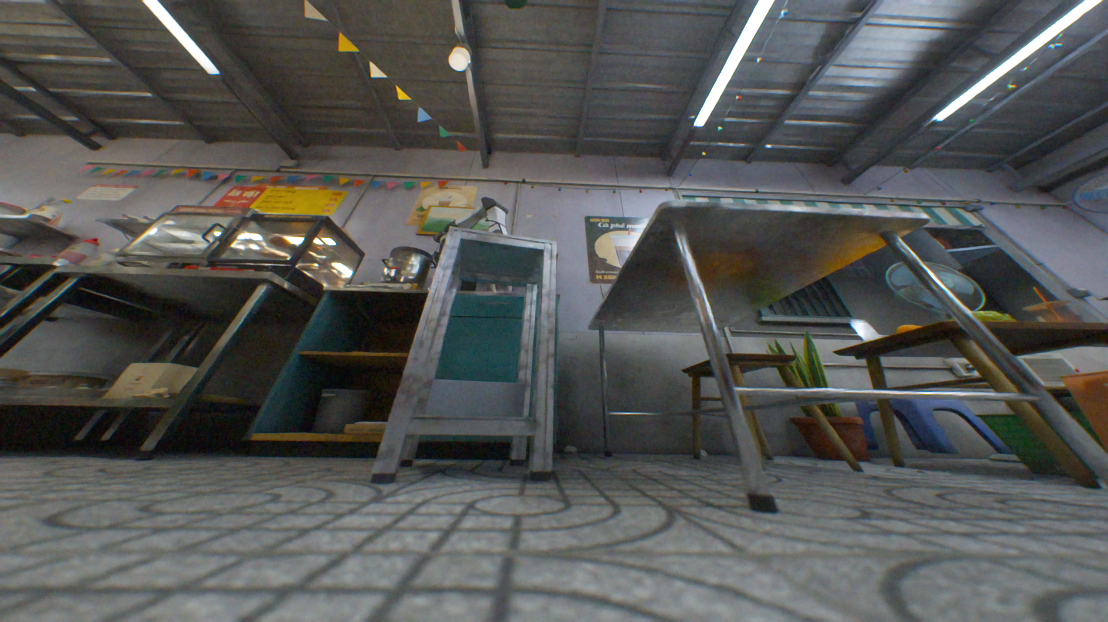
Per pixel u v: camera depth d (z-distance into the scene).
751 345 1.769
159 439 0.881
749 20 1.664
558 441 1.429
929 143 2.755
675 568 0.242
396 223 2.217
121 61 2.097
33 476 0.586
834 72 2.204
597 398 1.553
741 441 0.471
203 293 1.323
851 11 1.881
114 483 0.534
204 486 0.522
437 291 0.835
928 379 1.696
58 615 0.170
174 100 2.376
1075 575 0.242
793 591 0.210
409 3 1.843
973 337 0.631
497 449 1.055
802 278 1.056
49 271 1.192
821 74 2.168
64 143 2.594
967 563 0.261
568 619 0.175
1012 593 0.212
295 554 0.256
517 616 0.177
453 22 1.930
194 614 0.173
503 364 1.177
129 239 1.886
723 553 0.273
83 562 0.235
